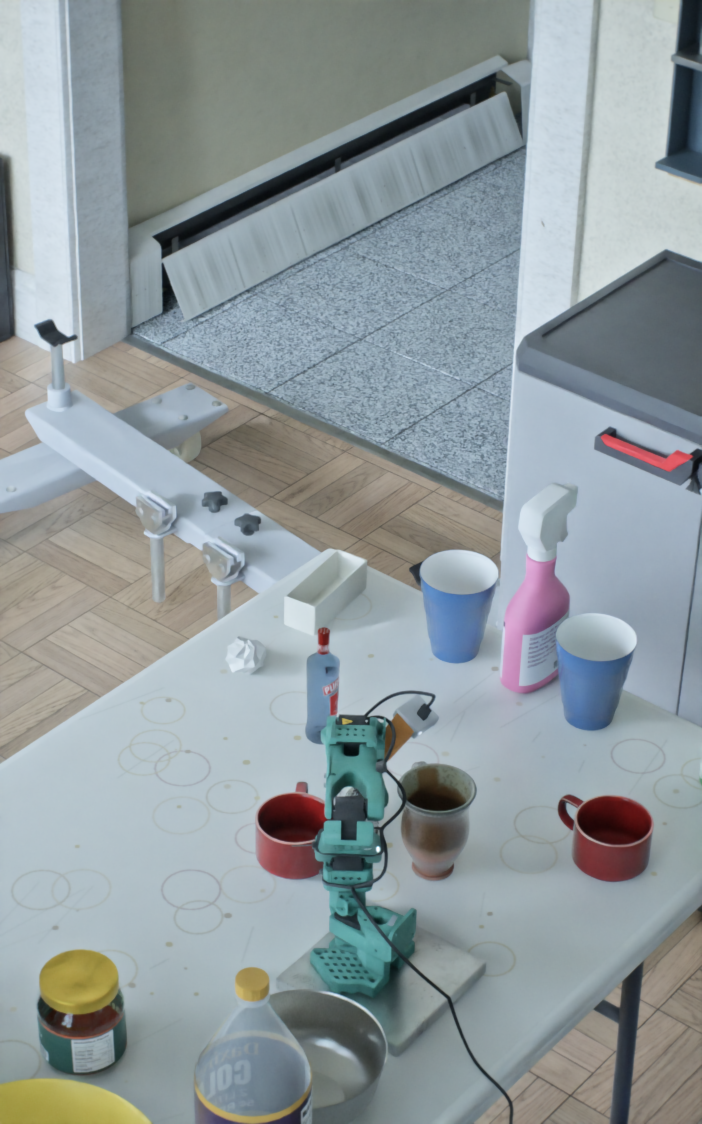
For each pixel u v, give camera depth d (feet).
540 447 11.033
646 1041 11.268
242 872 8.598
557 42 12.596
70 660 13.703
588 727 9.317
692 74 12.108
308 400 16.231
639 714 9.428
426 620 9.651
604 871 8.531
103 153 15.949
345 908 8.041
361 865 8.020
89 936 8.298
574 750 9.229
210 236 17.280
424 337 17.013
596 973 8.200
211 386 16.362
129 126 16.497
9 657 13.713
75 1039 7.609
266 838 8.471
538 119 12.919
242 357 16.711
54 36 15.223
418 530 14.917
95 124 15.771
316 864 8.521
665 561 10.836
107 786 8.985
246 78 17.314
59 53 15.265
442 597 9.442
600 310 11.167
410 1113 7.640
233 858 8.661
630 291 11.337
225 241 17.372
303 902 8.472
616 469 10.783
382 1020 7.913
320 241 18.056
